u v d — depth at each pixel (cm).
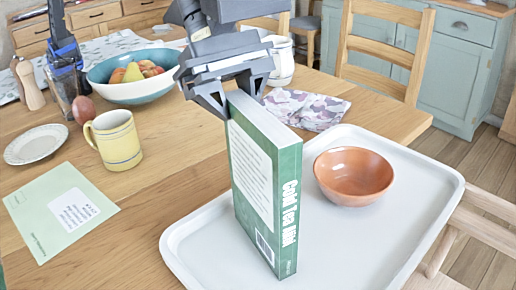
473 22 159.1
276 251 36.1
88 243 45.1
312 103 78.3
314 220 46.9
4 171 60.3
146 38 141.2
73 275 40.0
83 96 72.5
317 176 47.4
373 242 42.8
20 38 196.2
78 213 50.1
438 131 206.3
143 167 61.0
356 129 64.1
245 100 35.6
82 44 133.7
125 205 52.3
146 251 44.2
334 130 64.3
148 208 51.7
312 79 93.2
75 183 56.8
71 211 50.5
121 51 123.6
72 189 55.3
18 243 44.0
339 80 92.2
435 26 178.6
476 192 46.6
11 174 59.4
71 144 68.7
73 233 46.4
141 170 60.3
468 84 176.4
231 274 39.6
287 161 29.0
